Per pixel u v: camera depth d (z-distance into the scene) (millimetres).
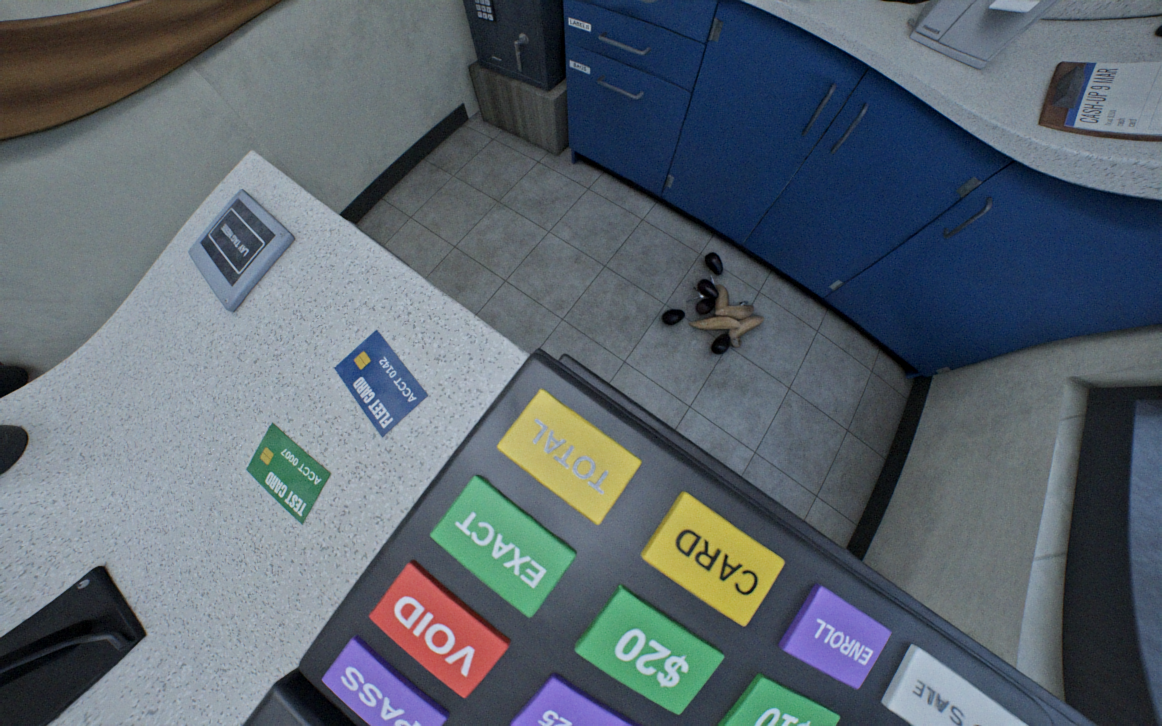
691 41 752
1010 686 96
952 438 880
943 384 1042
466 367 276
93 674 200
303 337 285
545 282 1348
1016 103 462
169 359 282
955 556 645
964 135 504
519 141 1558
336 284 299
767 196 1020
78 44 519
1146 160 411
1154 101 440
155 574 223
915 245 791
